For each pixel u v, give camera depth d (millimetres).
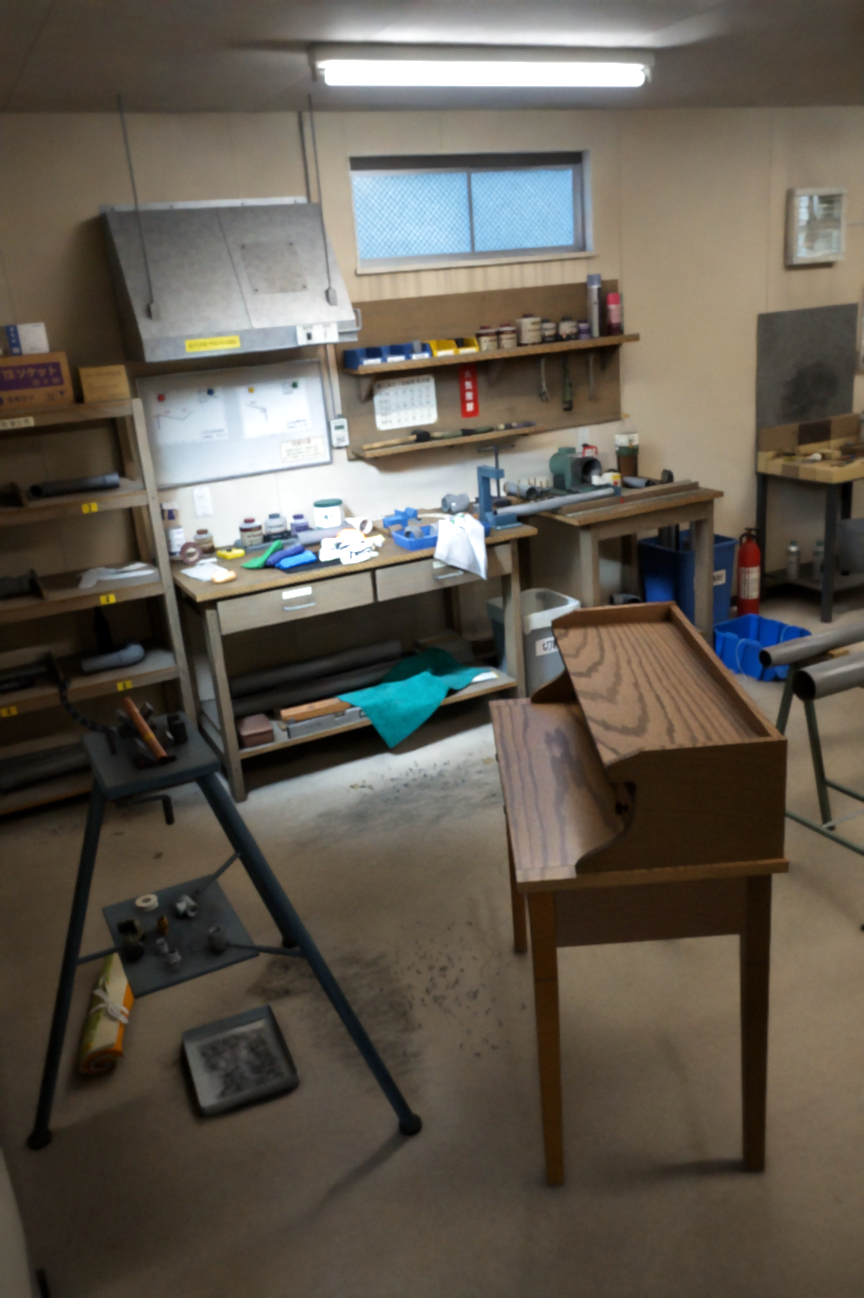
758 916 1970
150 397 4103
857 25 3438
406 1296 1973
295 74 3421
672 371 5204
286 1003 2824
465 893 3264
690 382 5271
